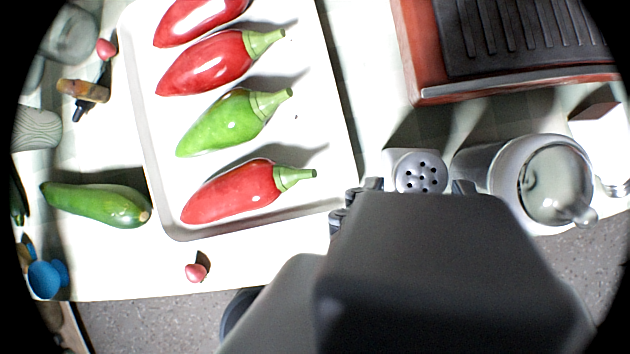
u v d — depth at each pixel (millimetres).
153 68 312
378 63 285
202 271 311
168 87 280
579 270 1068
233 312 985
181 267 331
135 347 1367
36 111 296
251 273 320
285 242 312
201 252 326
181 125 313
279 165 269
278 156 302
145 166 301
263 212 309
